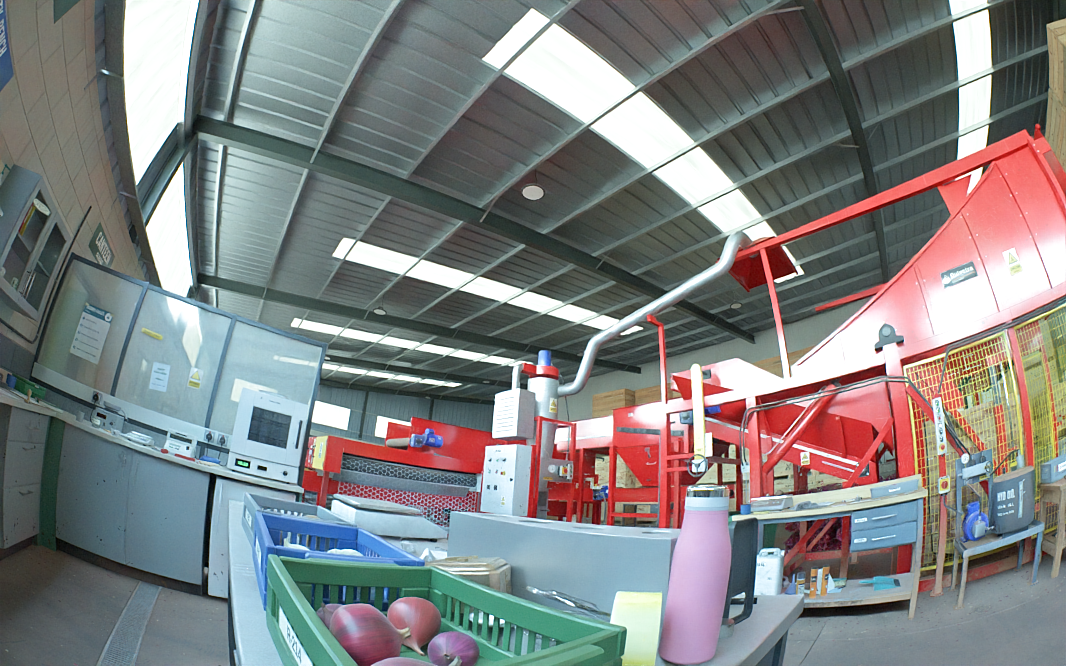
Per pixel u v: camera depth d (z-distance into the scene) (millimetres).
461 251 8492
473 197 6770
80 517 1252
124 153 2087
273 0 2871
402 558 531
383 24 3365
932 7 1813
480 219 6791
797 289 10417
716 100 4467
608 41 3798
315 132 4946
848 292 10547
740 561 476
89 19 883
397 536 1301
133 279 2283
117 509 1460
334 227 7337
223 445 2457
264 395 2424
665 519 3659
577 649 216
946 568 1410
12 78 507
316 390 3118
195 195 5619
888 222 6553
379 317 11359
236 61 3375
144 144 2791
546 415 5092
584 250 8534
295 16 3148
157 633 995
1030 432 1036
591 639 233
